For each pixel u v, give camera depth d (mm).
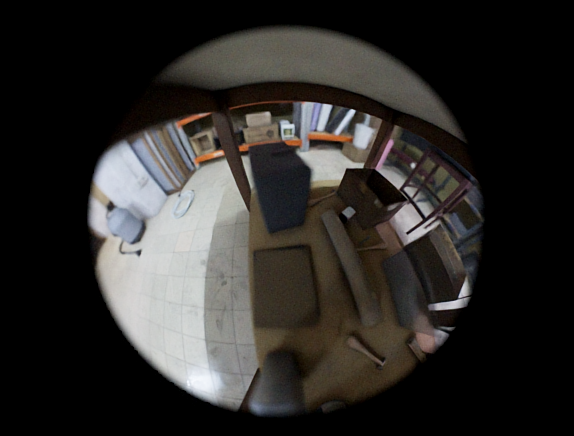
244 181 631
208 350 311
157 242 695
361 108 351
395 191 469
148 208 772
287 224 509
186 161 1201
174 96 88
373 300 280
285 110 1430
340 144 2003
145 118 55
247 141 1369
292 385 95
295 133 1722
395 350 173
